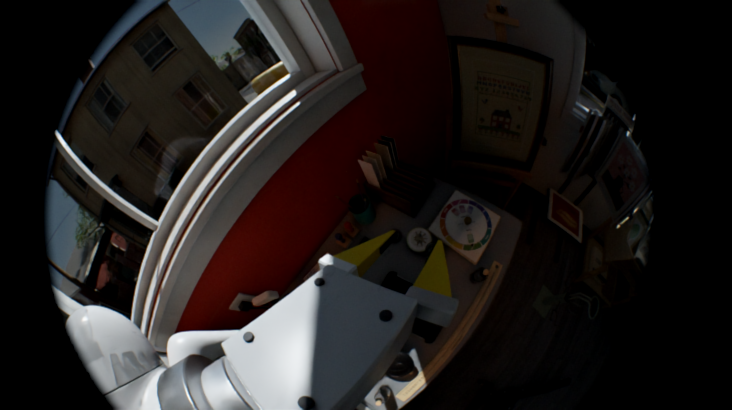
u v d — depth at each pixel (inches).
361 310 3.05
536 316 25.52
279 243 20.61
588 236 19.34
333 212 25.55
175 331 11.94
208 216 11.71
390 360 2.73
